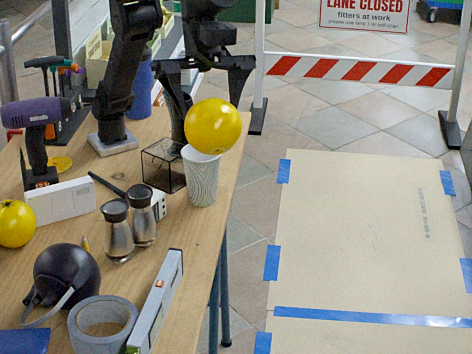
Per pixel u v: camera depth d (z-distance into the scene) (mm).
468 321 2193
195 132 1062
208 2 1027
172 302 1151
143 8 1299
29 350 1021
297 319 2216
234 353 2088
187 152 1386
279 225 2661
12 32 1736
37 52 4205
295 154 3128
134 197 1228
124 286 1183
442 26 4728
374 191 2872
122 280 1196
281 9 4933
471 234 2618
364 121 3430
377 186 2906
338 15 3134
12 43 1712
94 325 1098
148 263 1238
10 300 1141
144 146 1604
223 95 3661
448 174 2994
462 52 3130
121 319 1093
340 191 2870
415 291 2330
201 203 1389
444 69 3188
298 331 2168
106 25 2290
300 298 2303
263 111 3381
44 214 1320
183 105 1087
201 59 1078
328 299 2299
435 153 3161
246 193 2857
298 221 2685
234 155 1572
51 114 1350
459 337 2131
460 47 3119
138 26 1297
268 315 2231
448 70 3188
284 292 2329
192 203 1399
